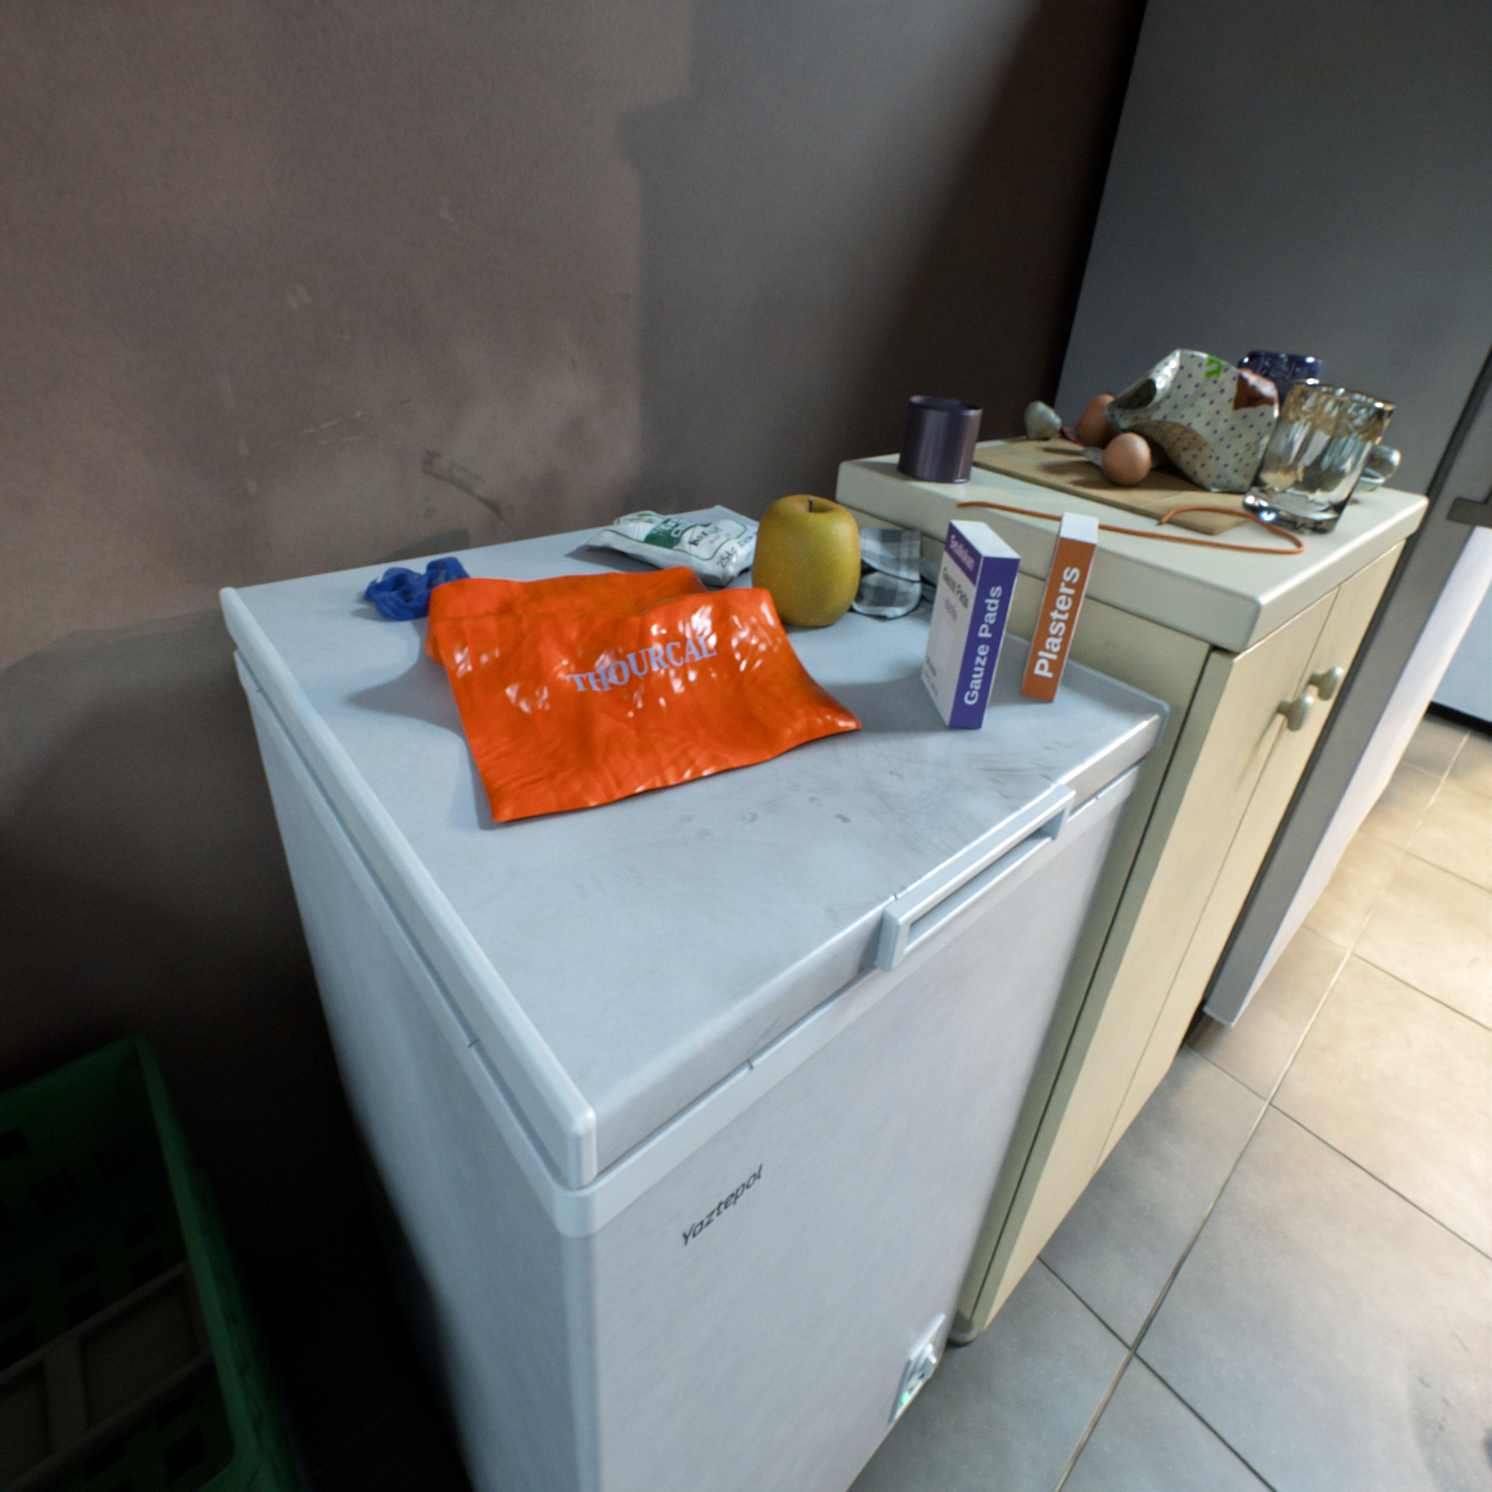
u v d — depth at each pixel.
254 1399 0.615
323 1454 0.918
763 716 0.501
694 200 0.852
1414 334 1.062
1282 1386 1.064
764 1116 0.388
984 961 0.535
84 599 0.621
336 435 0.700
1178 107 1.198
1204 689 0.601
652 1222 0.349
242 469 0.661
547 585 0.638
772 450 1.068
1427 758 2.621
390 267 0.680
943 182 1.101
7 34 0.491
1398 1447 1.018
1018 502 0.729
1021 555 0.683
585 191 0.770
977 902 0.476
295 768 0.537
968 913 0.473
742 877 0.394
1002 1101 0.726
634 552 0.737
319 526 0.718
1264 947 1.409
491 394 0.780
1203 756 0.628
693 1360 0.443
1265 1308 1.144
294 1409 0.950
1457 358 1.037
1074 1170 1.019
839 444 1.155
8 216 0.519
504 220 0.729
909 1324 0.813
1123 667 0.643
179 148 0.563
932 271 1.153
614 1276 0.344
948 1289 0.888
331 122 0.616
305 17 0.583
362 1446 0.927
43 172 0.522
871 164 1.001
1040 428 0.975
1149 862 0.669
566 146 0.742
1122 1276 1.164
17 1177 0.690
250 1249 0.966
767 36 0.840
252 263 0.615
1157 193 1.246
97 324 0.567
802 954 0.354
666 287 0.868
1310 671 0.827
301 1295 1.052
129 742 0.678
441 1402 0.910
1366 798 1.701
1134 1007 0.859
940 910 0.431
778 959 0.350
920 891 0.399
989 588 0.495
